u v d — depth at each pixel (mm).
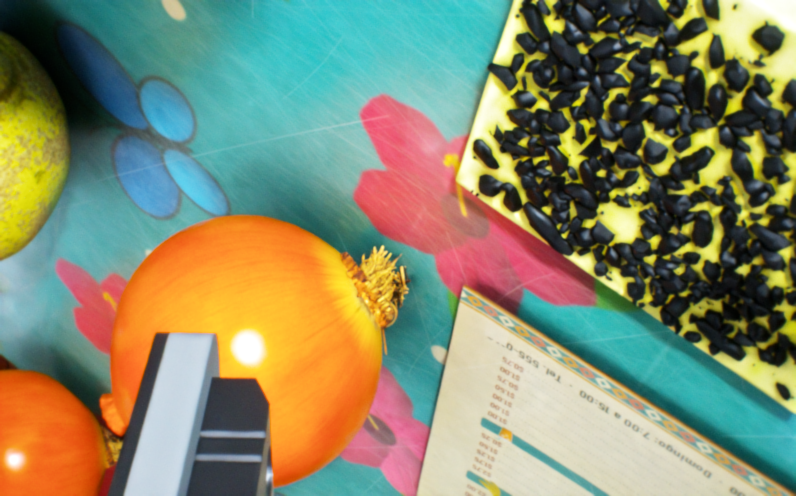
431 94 354
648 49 288
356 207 409
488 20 324
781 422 355
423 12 336
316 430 394
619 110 303
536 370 402
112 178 490
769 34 265
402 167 382
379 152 384
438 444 465
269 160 421
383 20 346
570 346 389
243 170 433
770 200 296
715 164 299
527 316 392
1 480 600
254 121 412
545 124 323
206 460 152
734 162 292
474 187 355
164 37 411
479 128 338
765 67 274
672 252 322
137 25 416
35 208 450
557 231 345
